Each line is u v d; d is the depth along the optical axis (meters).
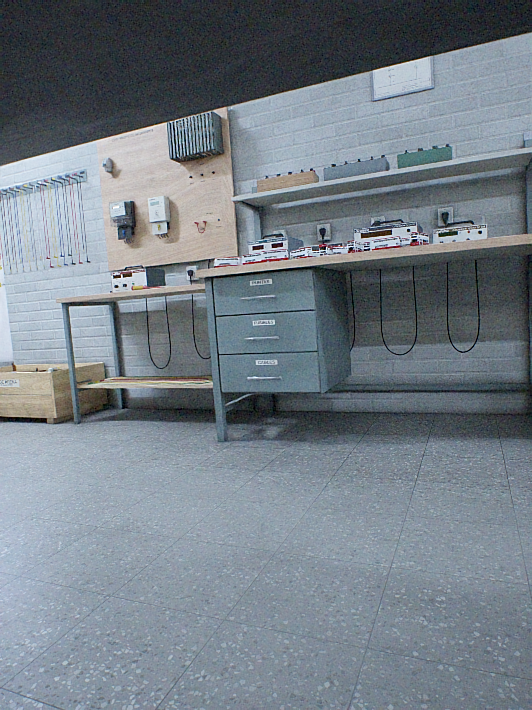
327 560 1.237
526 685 0.791
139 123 0.265
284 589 1.123
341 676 0.844
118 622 1.041
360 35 0.192
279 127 2.866
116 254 3.368
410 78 2.557
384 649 0.903
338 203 2.785
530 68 2.350
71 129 0.265
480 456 1.940
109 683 0.864
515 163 2.312
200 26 0.161
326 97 2.742
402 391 2.769
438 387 2.648
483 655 0.867
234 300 2.312
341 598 1.072
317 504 1.592
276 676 0.855
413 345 2.663
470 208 2.527
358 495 1.641
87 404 3.393
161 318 3.334
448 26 0.189
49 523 1.586
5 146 0.283
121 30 0.160
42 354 3.796
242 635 0.972
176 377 3.145
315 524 1.447
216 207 3.037
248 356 2.318
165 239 3.204
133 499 1.749
